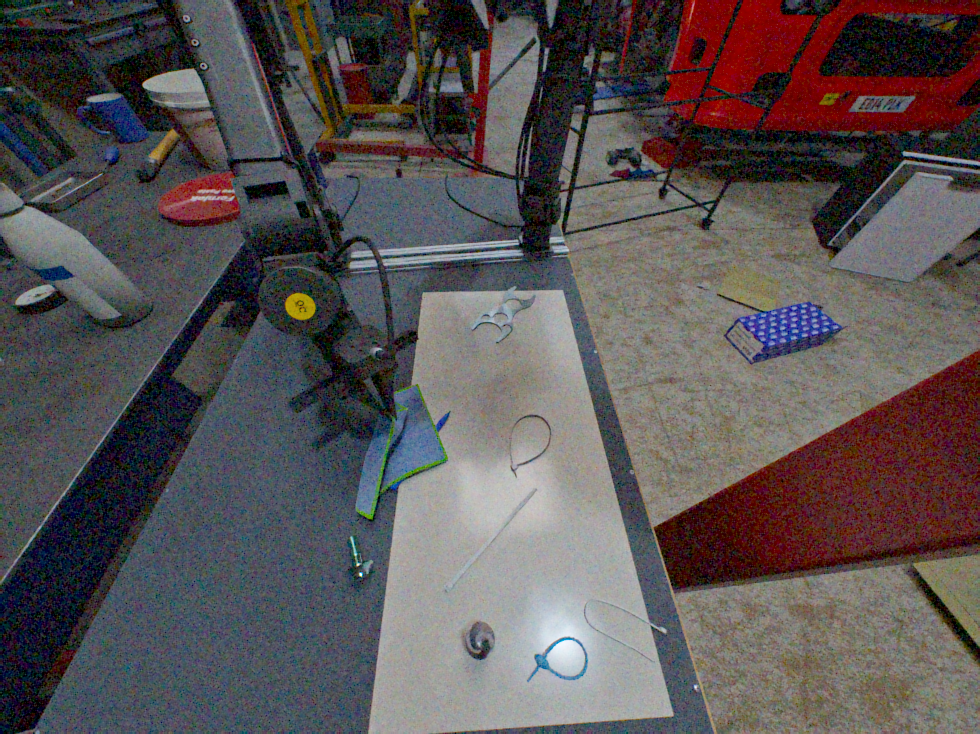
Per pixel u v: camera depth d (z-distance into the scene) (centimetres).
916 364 167.4
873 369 165.0
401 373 57.1
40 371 46.9
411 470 45.2
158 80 79.3
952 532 22.2
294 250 34.1
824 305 193.0
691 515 50.1
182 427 61.9
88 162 86.8
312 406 52.9
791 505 33.8
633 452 136.4
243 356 58.7
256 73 31.9
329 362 38.3
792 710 91.8
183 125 76.9
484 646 29.3
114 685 33.3
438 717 32.3
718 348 171.5
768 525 36.6
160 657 34.6
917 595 108.4
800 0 200.3
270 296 28.7
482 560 40.3
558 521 43.1
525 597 38.2
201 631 36.0
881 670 97.1
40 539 37.2
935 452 22.9
